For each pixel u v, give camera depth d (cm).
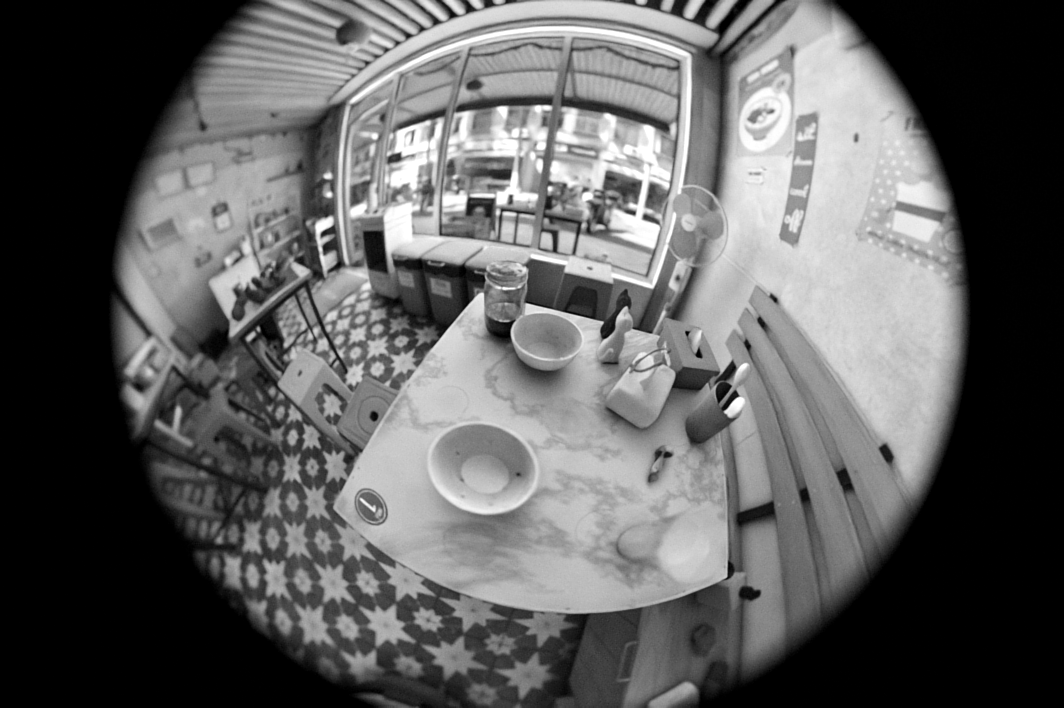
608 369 39.2
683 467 21.0
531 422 28.9
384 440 20.2
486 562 9.3
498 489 18.6
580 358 40.9
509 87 153.7
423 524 11.8
